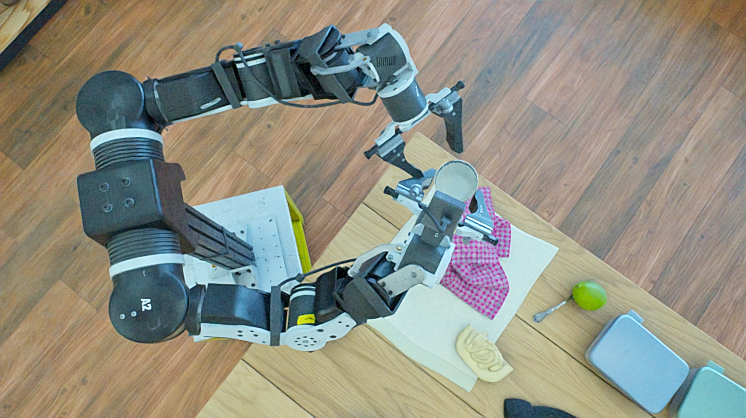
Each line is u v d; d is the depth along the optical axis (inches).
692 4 85.82
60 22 85.86
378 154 31.77
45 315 76.84
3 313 76.93
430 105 31.84
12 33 81.20
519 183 80.23
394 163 31.89
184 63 84.34
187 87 32.32
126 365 75.42
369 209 48.21
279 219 60.42
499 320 46.17
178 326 29.96
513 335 45.98
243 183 80.48
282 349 45.86
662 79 83.35
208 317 30.25
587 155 81.02
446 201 26.17
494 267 46.37
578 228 78.85
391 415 44.77
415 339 45.91
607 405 44.82
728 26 85.03
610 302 46.47
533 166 80.73
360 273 28.24
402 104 29.99
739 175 80.27
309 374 45.45
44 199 80.18
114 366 75.41
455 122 32.41
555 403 44.87
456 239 45.36
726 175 80.29
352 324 30.07
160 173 31.28
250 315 31.07
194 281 59.12
